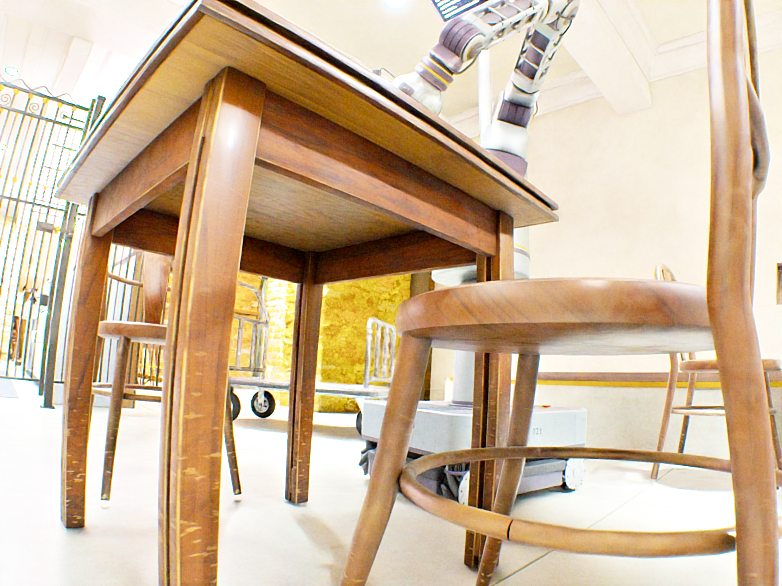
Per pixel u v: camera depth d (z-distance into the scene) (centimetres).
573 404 238.1
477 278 93.5
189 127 56.4
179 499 42.1
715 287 27.7
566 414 146.1
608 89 329.7
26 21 271.6
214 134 48.0
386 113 59.8
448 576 80.2
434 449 127.6
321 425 315.3
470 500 86.6
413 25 343.1
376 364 278.0
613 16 287.0
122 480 123.6
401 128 63.4
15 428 168.3
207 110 51.0
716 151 28.3
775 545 22.1
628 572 78.2
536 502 134.4
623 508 123.7
